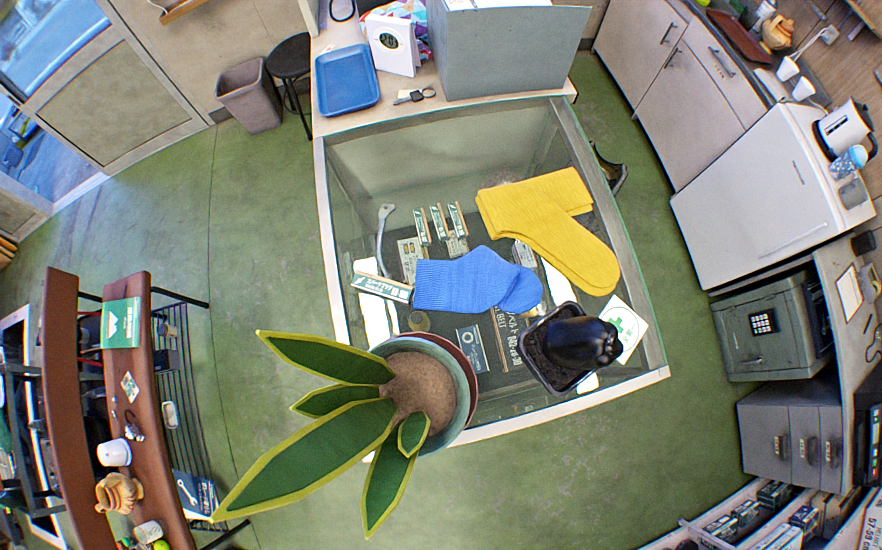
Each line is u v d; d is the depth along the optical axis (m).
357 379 0.296
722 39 0.846
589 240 0.515
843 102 0.636
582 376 0.381
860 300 0.684
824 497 0.676
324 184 0.547
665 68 1.192
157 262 1.462
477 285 0.487
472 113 0.613
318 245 1.474
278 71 1.210
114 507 0.621
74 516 0.487
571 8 0.409
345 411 0.250
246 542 1.129
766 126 0.795
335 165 0.669
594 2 1.424
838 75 0.604
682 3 0.955
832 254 0.731
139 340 0.922
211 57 1.243
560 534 1.162
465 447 1.268
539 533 1.166
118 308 0.938
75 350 0.762
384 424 0.292
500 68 0.526
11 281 1.440
